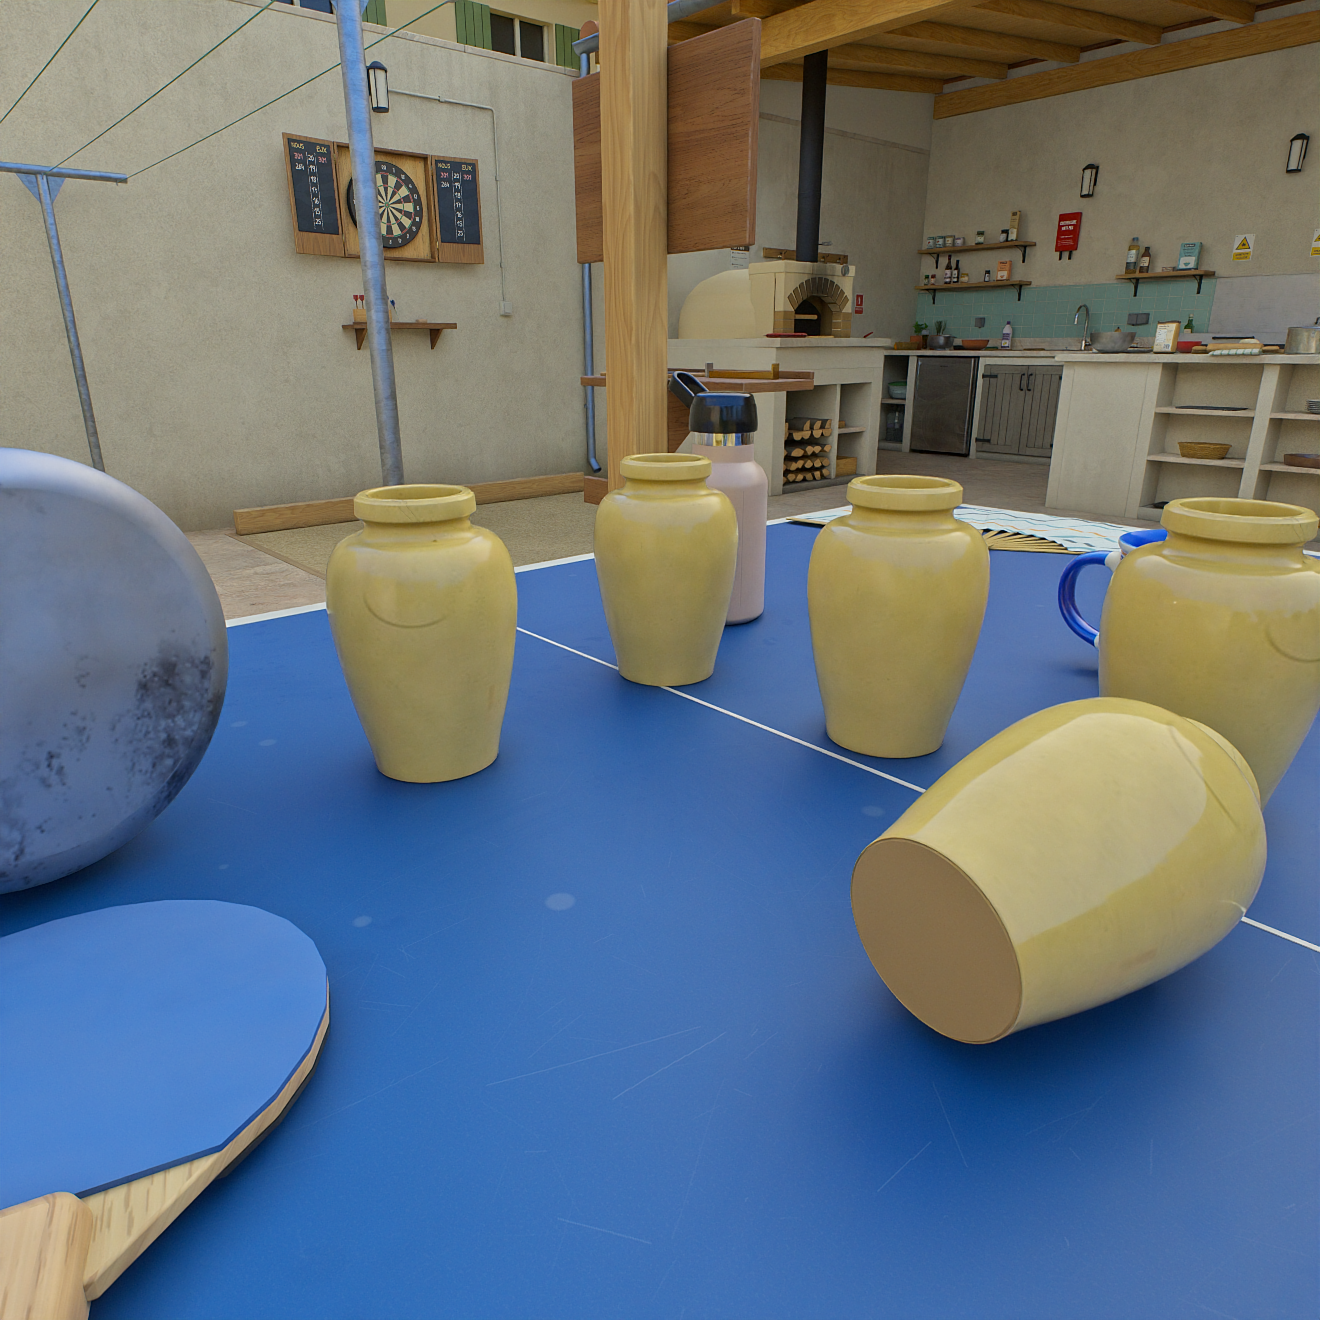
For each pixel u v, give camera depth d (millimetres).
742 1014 297
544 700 559
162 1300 209
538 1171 241
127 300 4568
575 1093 266
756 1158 244
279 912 351
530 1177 239
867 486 449
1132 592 392
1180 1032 288
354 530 5025
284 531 5007
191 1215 229
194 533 4967
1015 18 5653
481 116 5532
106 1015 278
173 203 4597
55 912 352
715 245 1641
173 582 374
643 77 1605
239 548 4594
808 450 6299
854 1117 257
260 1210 230
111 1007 282
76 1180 219
